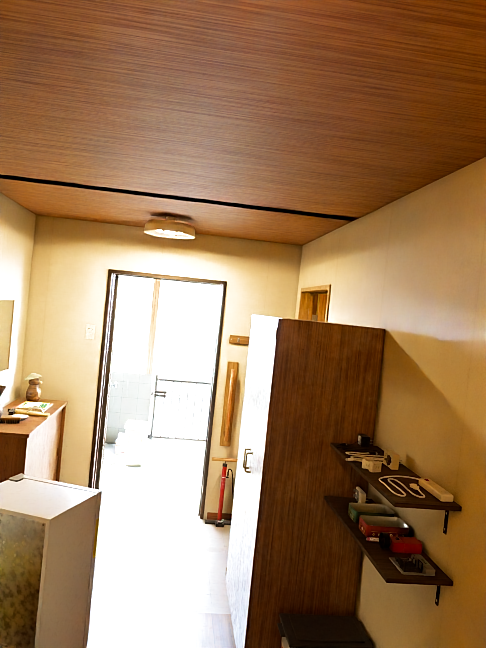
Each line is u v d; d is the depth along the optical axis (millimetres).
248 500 3048
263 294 4912
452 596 1904
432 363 2220
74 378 4764
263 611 2737
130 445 6249
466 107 1556
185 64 1461
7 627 2519
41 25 1326
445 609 1941
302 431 2722
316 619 2633
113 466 6206
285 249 4917
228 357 4900
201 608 3466
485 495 1768
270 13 1171
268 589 2735
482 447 1811
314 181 2571
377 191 2642
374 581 2589
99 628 3150
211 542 4456
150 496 5368
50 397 4749
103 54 1450
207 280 4842
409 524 2285
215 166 2480
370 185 2541
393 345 2637
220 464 4930
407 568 1953
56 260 4710
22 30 1361
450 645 1887
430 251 2337
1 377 4163
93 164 2674
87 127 2094
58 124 2093
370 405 2754
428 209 2396
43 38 1393
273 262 4910
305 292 4733
